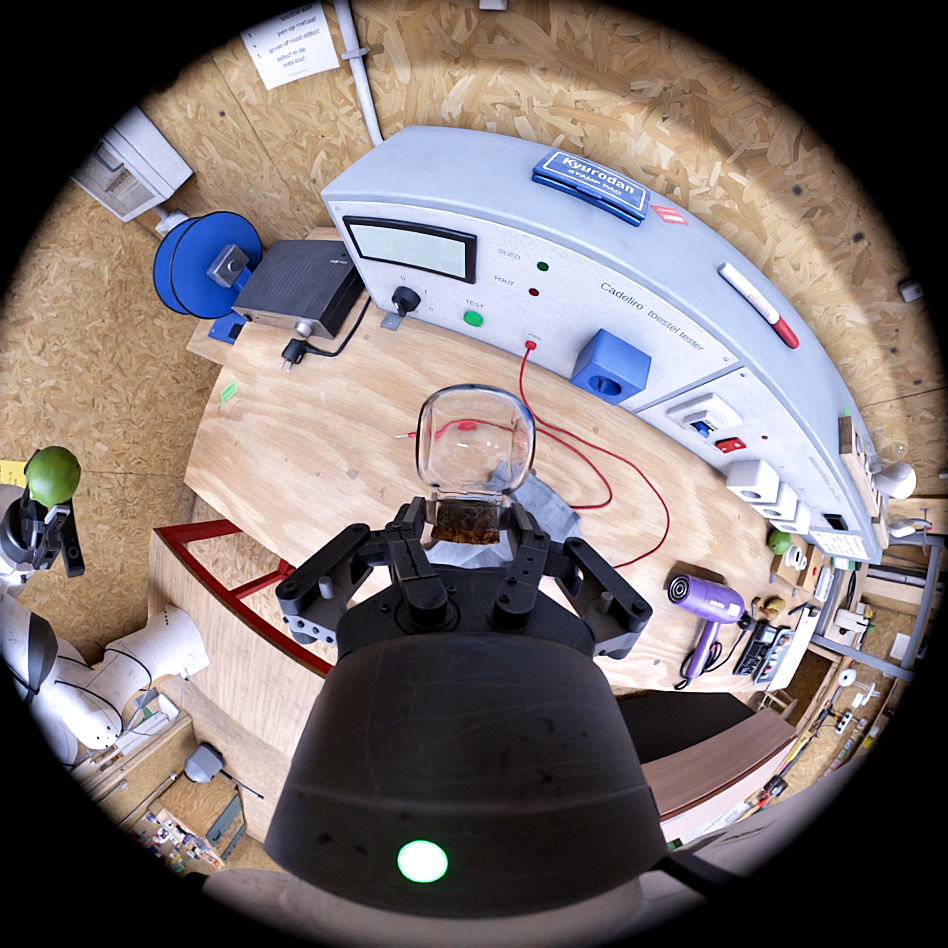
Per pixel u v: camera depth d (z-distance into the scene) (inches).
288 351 14.43
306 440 15.57
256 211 14.37
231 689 15.04
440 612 2.88
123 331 19.14
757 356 6.03
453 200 6.30
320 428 15.59
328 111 5.51
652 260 6.17
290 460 15.53
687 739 27.15
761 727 19.37
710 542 15.08
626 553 15.14
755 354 6.03
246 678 15.12
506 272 8.94
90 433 18.60
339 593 3.54
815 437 5.96
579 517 14.60
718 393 8.77
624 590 3.51
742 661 13.95
